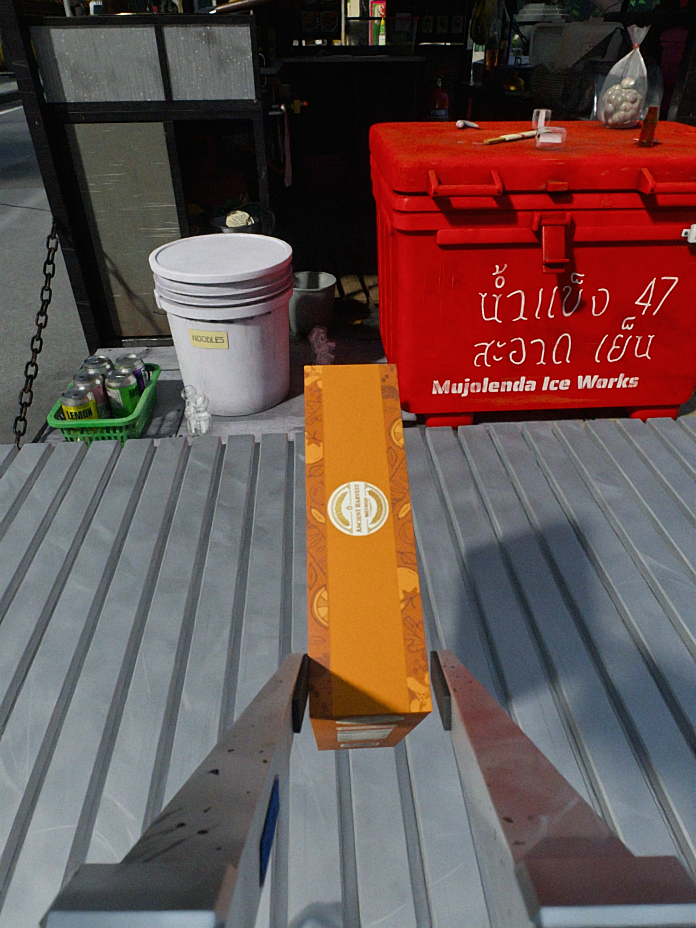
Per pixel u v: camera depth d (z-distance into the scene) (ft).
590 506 1.971
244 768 0.390
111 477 2.108
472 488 2.050
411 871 1.118
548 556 1.824
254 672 1.465
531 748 0.407
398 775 1.264
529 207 3.415
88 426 4.071
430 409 4.241
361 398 0.771
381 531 0.682
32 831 1.171
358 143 10.649
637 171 3.333
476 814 0.399
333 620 0.631
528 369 4.092
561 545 1.822
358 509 0.694
